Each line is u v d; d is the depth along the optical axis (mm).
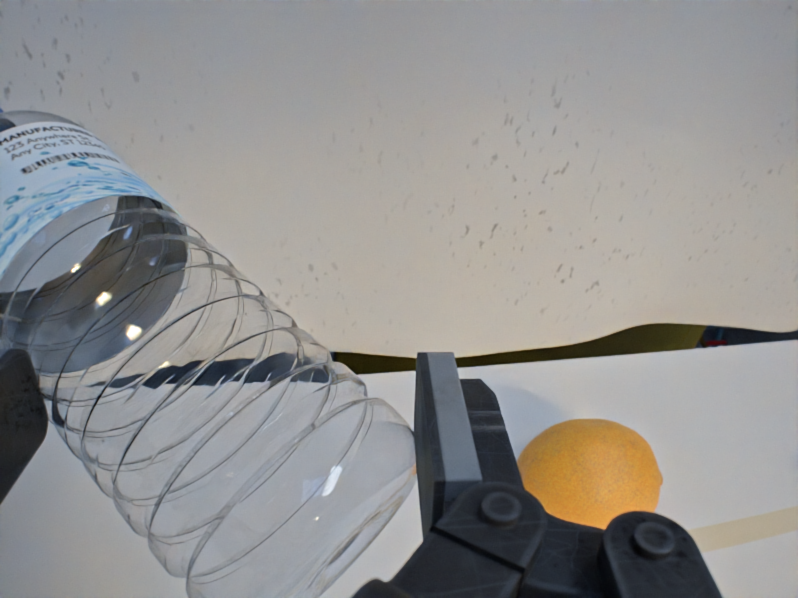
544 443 339
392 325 434
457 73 302
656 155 369
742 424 434
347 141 329
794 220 434
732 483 394
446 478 80
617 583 64
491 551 68
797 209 427
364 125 322
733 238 447
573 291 439
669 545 67
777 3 314
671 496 384
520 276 416
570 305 450
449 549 68
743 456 412
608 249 417
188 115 306
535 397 439
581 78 318
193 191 339
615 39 306
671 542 67
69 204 122
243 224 362
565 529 77
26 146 131
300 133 324
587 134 345
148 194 138
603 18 296
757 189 413
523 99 319
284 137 324
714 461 407
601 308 464
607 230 404
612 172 369
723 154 390
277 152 330
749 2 309
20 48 258
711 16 308
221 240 367
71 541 325
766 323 512
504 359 908
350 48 291
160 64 284
